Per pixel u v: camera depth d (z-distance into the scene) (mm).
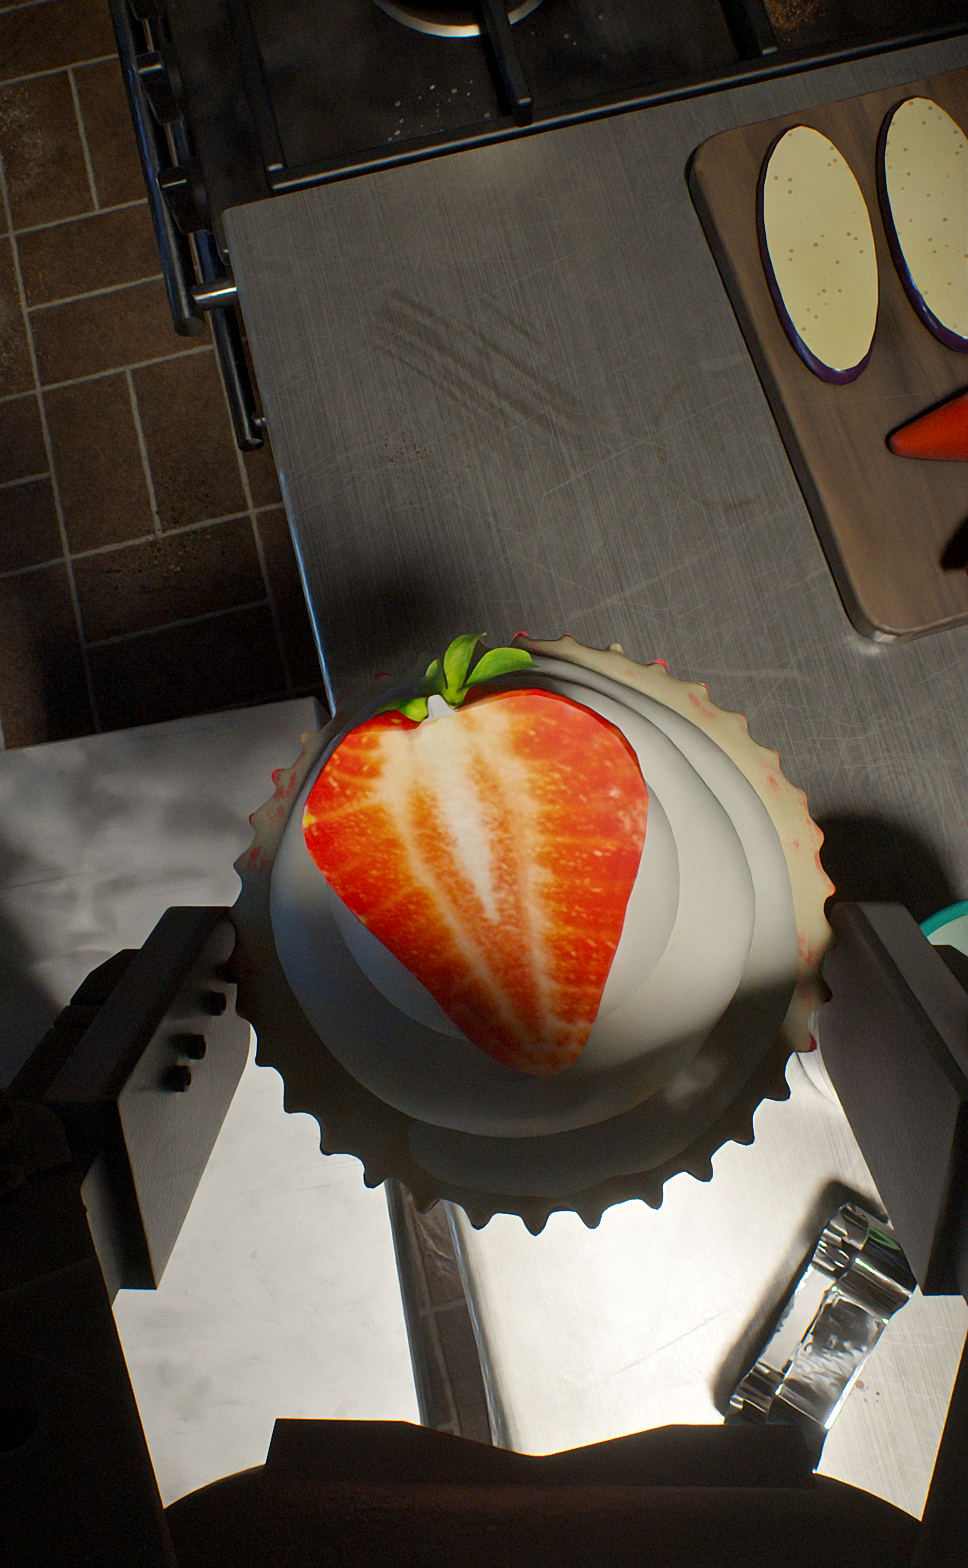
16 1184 73
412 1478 56
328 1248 462
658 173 470
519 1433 378
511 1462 56
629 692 114
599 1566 50
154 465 1425
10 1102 83
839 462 426
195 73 533
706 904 96
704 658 429
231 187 520
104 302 1473
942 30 498
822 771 419
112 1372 55
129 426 1437
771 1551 51
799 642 429
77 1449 51
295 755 502
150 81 587
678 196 468
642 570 436
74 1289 60
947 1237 88
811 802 417
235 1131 472
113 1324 57
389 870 84
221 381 1445
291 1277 460
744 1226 389
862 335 428
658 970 94
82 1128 86
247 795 499
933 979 99
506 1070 93
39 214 1501
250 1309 458
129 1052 91
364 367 456
